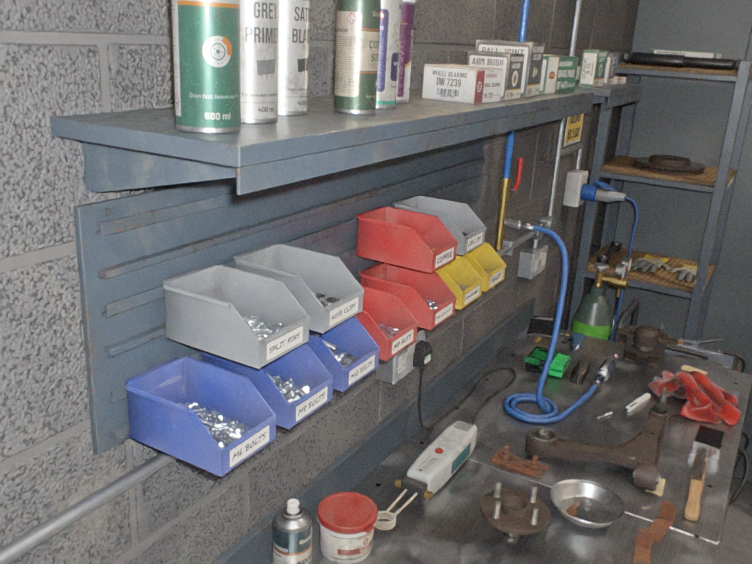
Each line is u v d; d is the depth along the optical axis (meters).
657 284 2.830
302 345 1.078
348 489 1.564
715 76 2.520
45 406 0.860
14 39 0.737
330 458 1.509
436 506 1.534
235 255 1.085
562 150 2.420
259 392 1.003
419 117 0.976
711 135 3.033
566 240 2.837
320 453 1.467
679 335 3.306
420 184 1.578
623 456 1.694
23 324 0.811
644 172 2.770
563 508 1.532
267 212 1.131
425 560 1.375
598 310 2.650
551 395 2.044
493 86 1.265
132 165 0.795
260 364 0.902
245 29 0.783
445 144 1.050
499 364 2.220
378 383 1.640
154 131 0.722
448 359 1.980
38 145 0.780
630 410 1.982
